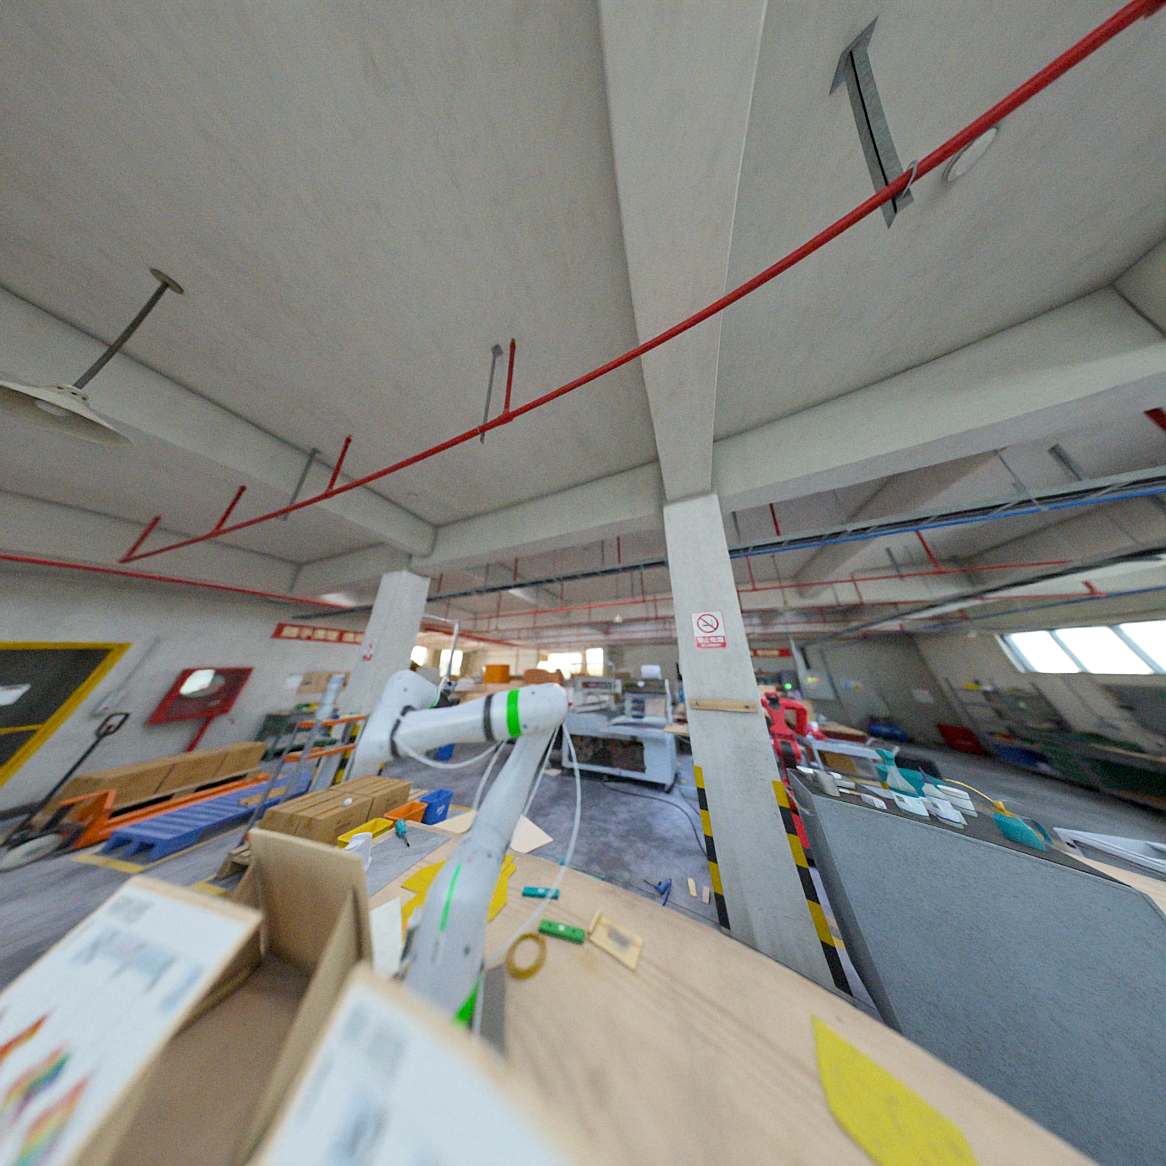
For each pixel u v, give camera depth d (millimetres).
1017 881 1297
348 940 644
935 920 1328
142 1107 647
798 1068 623
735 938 1660
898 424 2239
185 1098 639
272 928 815
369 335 2108
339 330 2105
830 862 1500
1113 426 3056
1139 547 3050
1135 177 1774
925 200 1676
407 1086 353
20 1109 509
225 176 1657
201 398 2687
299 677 6691
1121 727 6224
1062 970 1243
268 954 834
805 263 1782
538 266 1744
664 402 1760
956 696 8079
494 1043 605
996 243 1852
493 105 1399
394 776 4321
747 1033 650
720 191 1110
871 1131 584
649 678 4755
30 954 2287
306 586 5748
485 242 1683
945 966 1303
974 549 5221
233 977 786
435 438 2875
